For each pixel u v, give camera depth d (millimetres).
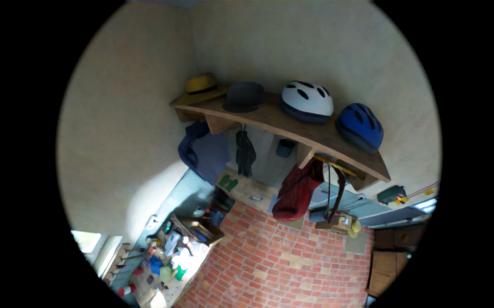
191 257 550
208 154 799
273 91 530
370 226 942
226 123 627
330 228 961
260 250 1174
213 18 267
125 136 319
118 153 295
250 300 566
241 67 490
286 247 1174
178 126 684
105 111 174
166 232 637
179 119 637
